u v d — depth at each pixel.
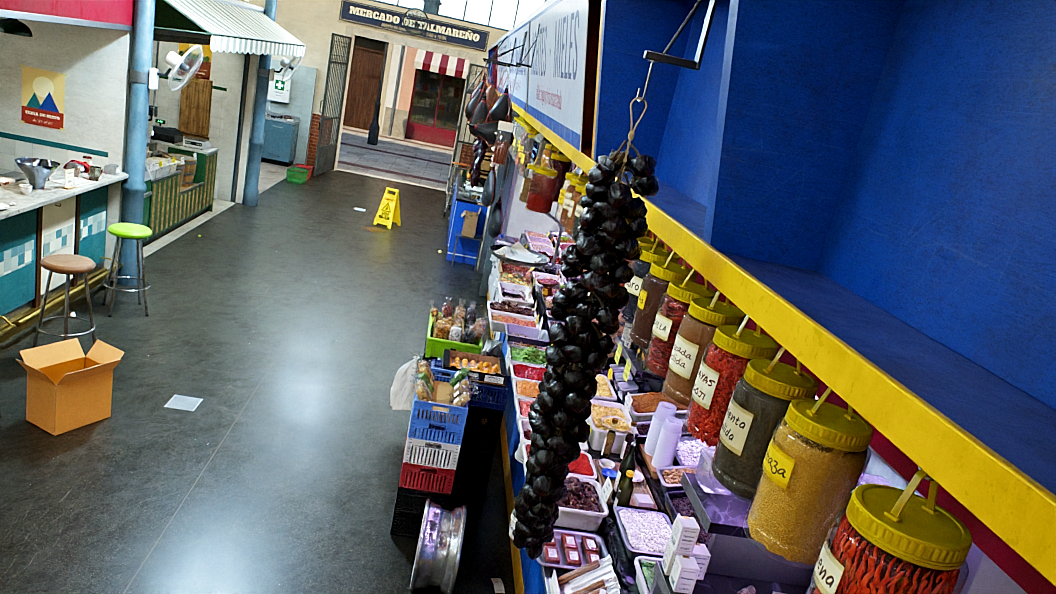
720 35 2.012
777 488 1.127
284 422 5.282
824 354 0.839
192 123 10.834
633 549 3.005
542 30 3.923
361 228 11.328
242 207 11.041
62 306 6.377
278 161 14.995
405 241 11.119
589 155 2.699
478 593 3.982
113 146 6.806
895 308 1.061
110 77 6.629
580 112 2.610
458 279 9.741
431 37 15.008
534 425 1.306
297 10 14.752
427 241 11.409
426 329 7.695
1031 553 0.528
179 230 9.247
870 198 1.171
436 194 15.581
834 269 1.238
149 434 4.783
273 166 14.757
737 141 1.223
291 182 13.597
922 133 1.071
